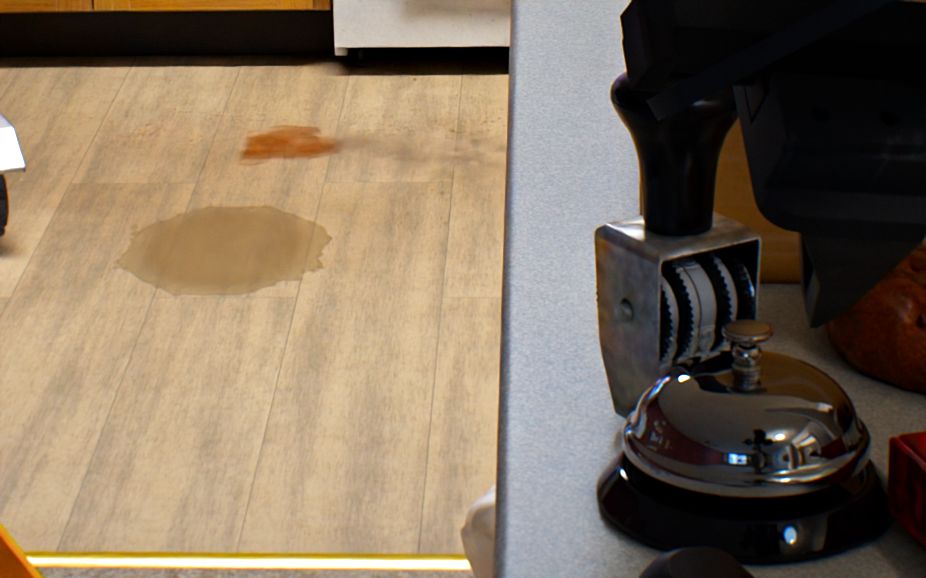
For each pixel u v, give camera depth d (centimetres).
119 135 400.3
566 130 111.2
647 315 79.4
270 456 287.4
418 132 397.8
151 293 335.8
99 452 289.6
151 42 441.5
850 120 44.4
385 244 351.0
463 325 322.6
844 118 44.4
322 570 261.2
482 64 432.2
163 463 286.4
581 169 106.2
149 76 430.5
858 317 85.0
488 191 370.7
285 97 417.1
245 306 330.6
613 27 126.7
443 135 396.0
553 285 93.9
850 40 44.8
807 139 44.0
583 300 92.4
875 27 45.1
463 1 421.0
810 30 43.0
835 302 50.2
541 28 126.8
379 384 305.7
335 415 297.5
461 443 289.3
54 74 433.1
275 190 373.5
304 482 280.8
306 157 387.6
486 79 423.8
